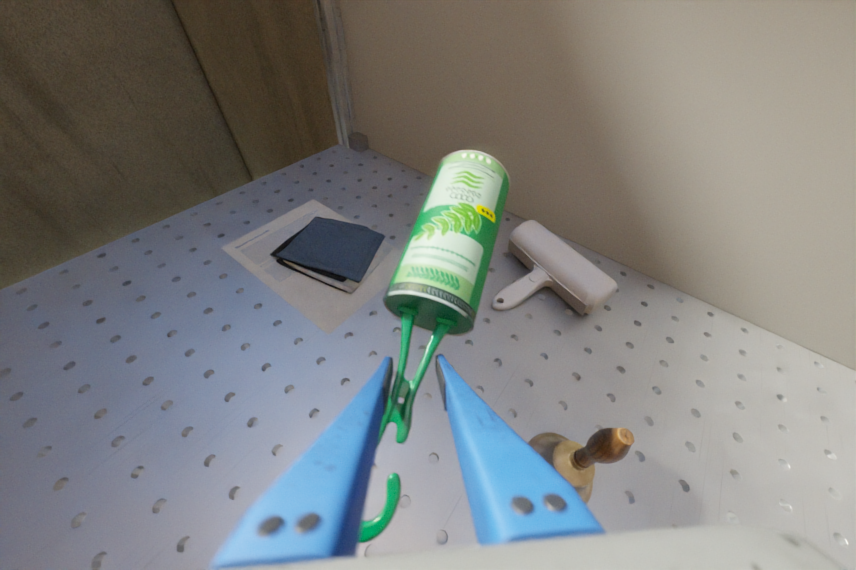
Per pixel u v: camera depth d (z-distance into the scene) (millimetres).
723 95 384
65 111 1150
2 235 1174
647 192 500
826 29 314
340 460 75
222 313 472
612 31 411
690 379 447
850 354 465
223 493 327
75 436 353
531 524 55
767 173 402
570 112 498
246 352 433
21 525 301
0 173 1101
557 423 395
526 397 415
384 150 813
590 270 488
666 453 380
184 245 561
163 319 459
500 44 500
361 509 74
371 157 813
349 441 84
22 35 1003
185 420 371
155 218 1546
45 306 461
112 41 1159
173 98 1378
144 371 407
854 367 472
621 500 345
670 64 396
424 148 727
